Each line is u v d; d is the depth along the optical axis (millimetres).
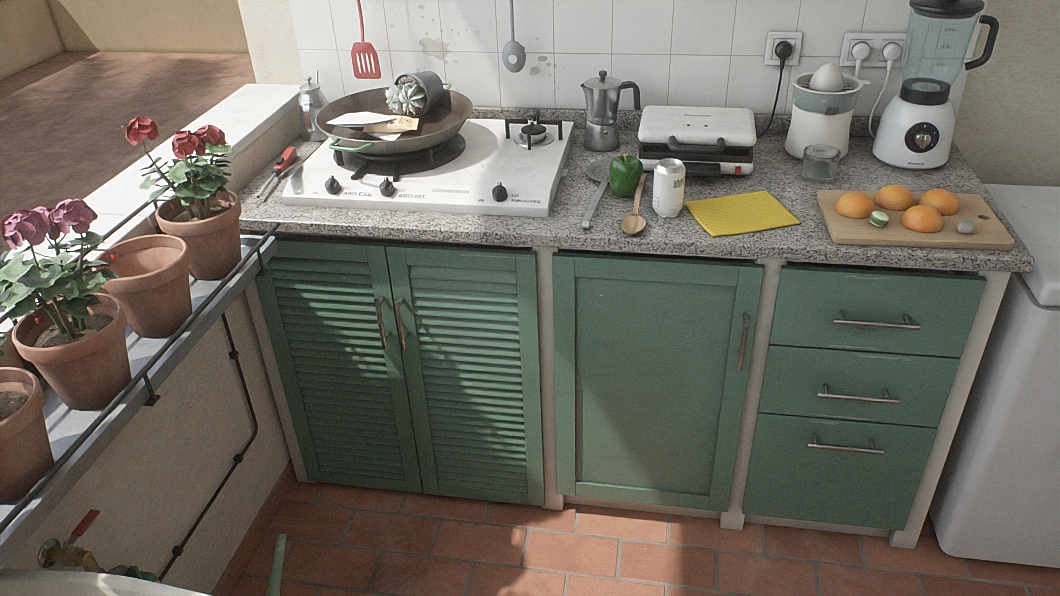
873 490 1945
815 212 1711
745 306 1722
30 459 1118
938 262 1554
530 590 1996
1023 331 1630
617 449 2029
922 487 1936
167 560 1750
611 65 2070
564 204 1788
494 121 2110
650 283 1741
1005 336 1707
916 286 1626
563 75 2106
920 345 1700
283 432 2263
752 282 1687
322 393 2098
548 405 2001
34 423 1109
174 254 1483
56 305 1202
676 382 1878
